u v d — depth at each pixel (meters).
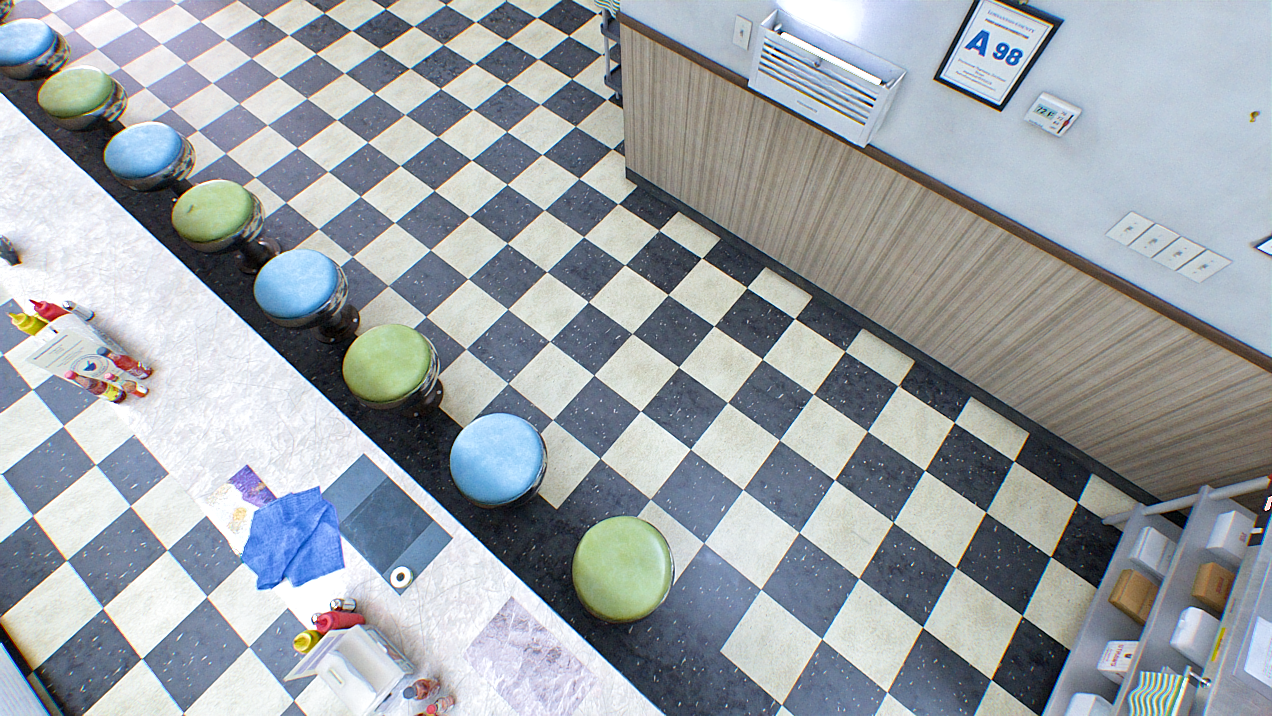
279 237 3.331
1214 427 2.146
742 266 3.238
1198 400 2.109
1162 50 1.475
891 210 2.390
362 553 1.862
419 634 1.762
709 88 2.555
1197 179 1.626
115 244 2.385
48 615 2.483
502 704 1.683
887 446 2.793
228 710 2.331
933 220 2.292
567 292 3.168
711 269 3.230
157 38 4.069
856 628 2.453
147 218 3.392
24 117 2.695
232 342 2.190
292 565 1.833
